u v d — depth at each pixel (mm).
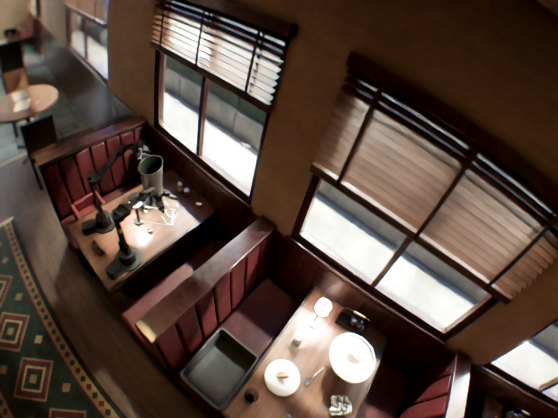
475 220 1229
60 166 1561
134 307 1604
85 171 1815
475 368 1683
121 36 1950
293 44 1294
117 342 1678
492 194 1128
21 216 1822
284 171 1702
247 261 1794
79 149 1669
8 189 1883
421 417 1499
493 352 1559
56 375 1209
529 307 1298
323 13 1151
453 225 1289
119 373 1521
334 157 1427
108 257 1501
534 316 1302
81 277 1860
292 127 1528
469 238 1269
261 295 2144
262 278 2280
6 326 1148
